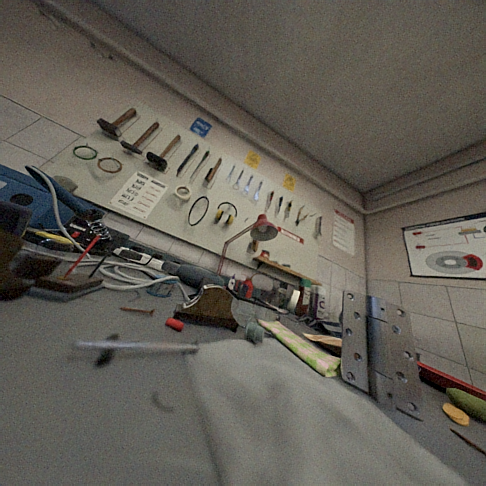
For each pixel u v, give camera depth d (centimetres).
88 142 64.3
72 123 67.0
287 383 10.4
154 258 47.9
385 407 13.9
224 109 108.7
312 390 10.2
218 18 79.5
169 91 93.8
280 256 85.8
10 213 14.3
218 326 18.4
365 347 16.9
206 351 11.9
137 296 18.1
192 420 6.4
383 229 118.4
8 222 14.4
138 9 86.9
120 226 62.6
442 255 82.8
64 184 50.4
